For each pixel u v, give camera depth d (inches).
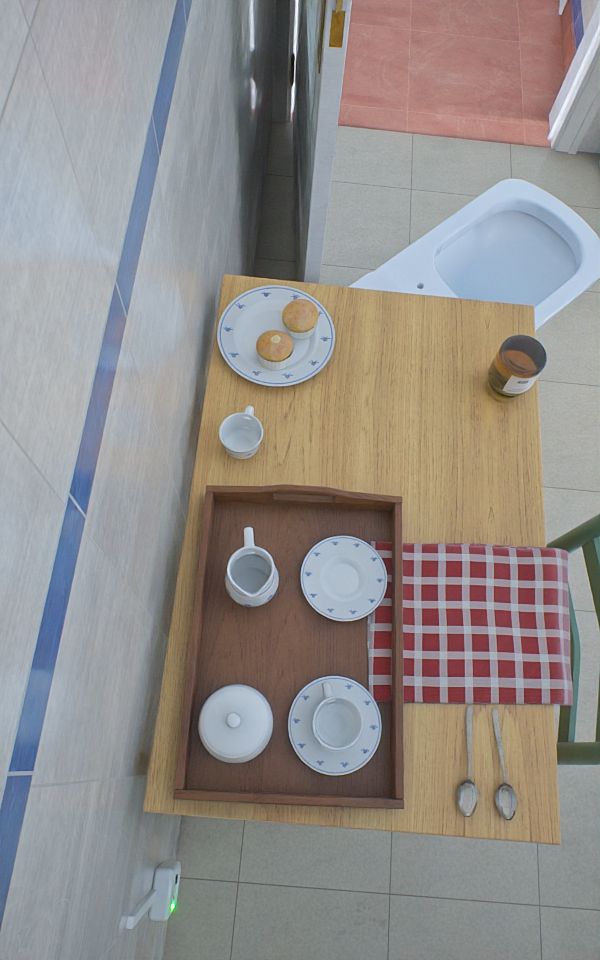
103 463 25.92
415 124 96.24
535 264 75.47
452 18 104.59
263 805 37.20
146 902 44.20
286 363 46.19
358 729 36.72
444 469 45.03
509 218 75.21
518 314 49.82
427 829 37.22
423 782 38.07
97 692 28.22
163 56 29.28
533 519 44.11
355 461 44.88
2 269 15.89
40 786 22.07
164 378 36.07
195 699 38.68
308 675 39.45
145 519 34.58
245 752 35.06
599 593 44.04
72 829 26.37
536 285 75.33
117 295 25.51
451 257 74.23
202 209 43.16
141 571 34.79
